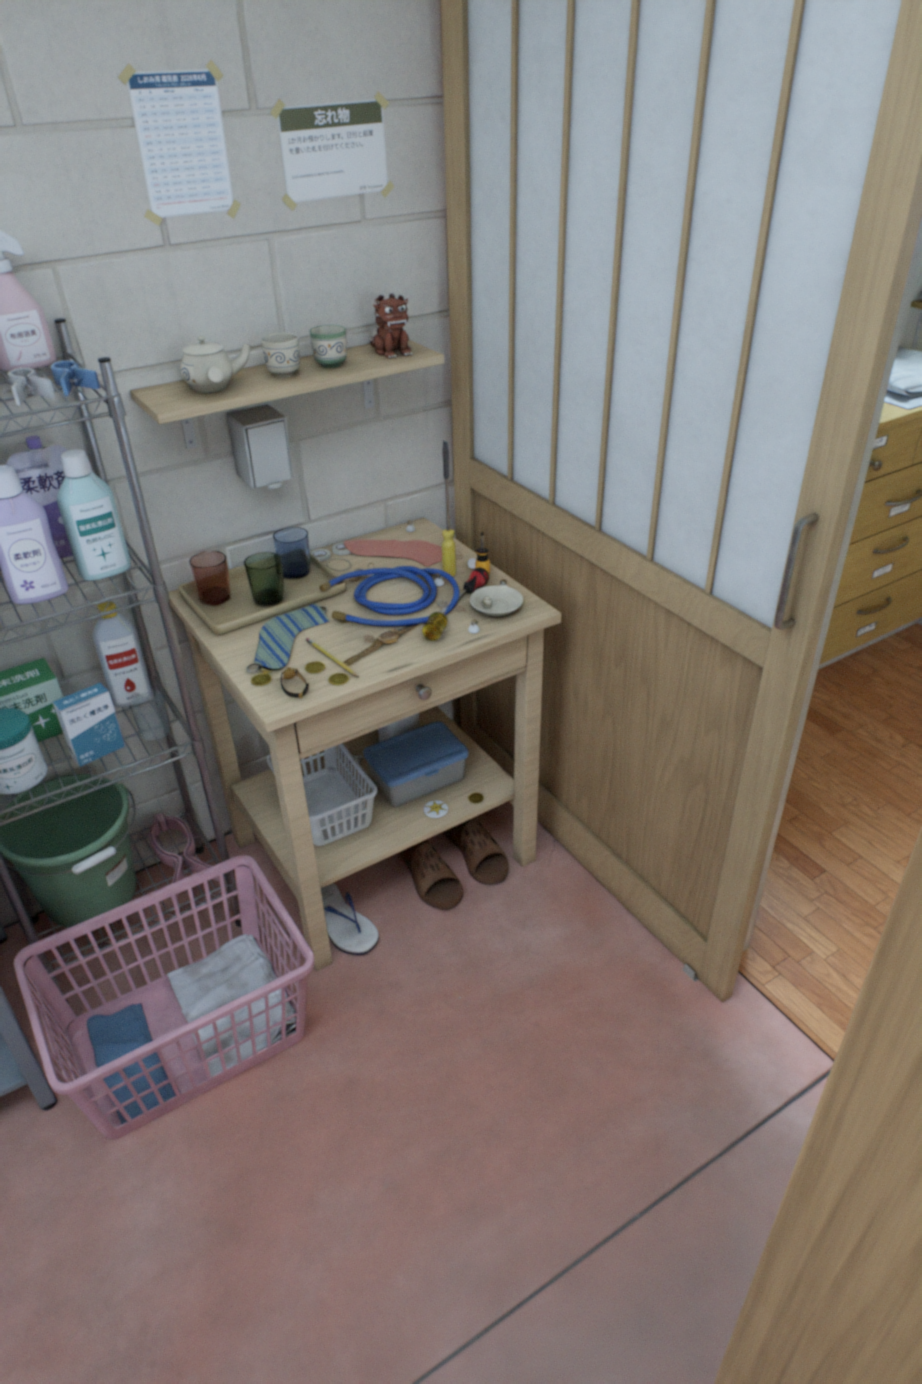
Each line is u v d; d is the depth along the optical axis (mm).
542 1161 1735
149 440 1836
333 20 1650
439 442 2210
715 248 1366
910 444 2567
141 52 1521
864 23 1080
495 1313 1534
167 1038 1667
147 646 2024
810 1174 381
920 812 2461
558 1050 1920
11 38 1424
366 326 1971
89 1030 1956
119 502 1865
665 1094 1837
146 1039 1917
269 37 1609
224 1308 1548
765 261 1301
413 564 2082
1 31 1413
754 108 1236
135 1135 1792
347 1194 1694
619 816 2116
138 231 1646
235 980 2003
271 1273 1590
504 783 2263
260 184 1717
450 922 2196
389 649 1805
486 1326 1521
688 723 1789
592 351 1671
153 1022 1989
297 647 1817
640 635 1825
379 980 2068
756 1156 1734
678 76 1321
